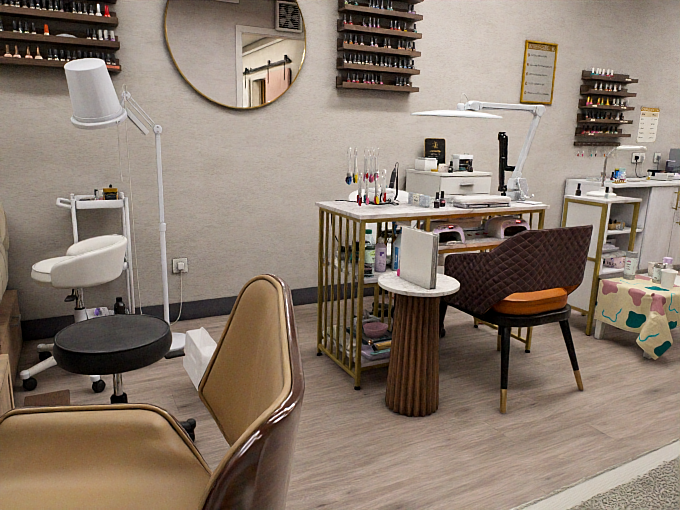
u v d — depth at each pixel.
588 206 3.081
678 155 4.844
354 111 3.477
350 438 2.029
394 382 2.222
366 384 2.470
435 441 2.023
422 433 2.075
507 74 3.978
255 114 3.189
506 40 3.909
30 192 2.747
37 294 2.859
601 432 2.112
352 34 3.362
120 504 0.795
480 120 3.952
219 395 0.888
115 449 0.871
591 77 4.241
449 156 3.892
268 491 0.424
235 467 0.385
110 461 0.862
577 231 2.223
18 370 2.528
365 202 2.357
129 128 2.895
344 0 3.222
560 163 4.414
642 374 2.646
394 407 2.220
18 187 2.719
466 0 3.686
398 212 2.329
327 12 3.260
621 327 2.934
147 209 3.023
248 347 0.833
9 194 2.708
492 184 4.131
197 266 3.219
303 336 3.034
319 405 2.270
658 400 2.384
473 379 2.547
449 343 2.983
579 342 3.043
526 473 1.843
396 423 2.142
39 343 2.848
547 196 4.425
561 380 2.559
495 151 4.077
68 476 0.842
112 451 0.869
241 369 0.850
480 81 3.880
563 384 2.518
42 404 1.806
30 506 0.784
